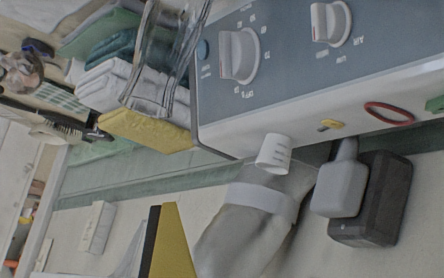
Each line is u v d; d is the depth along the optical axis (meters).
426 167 1.000
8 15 1.512
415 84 0.806
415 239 0.969
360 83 0.878
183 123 1.316
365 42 0.870
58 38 1.569
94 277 1.372
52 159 3.666
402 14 0.819
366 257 1.038
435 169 0.985
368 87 0.866
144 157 1.881
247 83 1.082
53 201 2.386
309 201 1.203
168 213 0.132
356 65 0.883
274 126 1.047
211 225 1.158
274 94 1.029
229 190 1.183
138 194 1.811
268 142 1.069
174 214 0.131
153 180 1.763
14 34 1.618
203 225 1.481
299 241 1.186
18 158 3.471
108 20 1.304
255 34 1.066
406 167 1.007
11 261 4.516
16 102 2.086
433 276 0.920
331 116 0.954
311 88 0.957
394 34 0.829
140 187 1.809
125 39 1.286
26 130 3.499
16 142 3.475
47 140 2.328
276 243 1.158
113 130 1.362
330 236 1.036
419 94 0.823
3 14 1.514
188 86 1.332
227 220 1.146
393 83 0.831
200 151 1.616
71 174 2.358
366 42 0.869
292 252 1.192
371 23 0.862
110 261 1.824
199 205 1.527
